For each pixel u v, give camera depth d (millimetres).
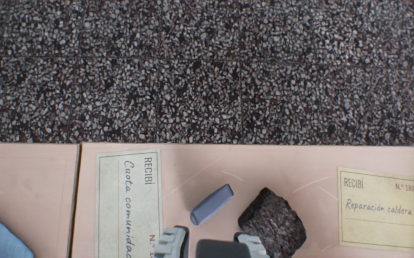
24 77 1125
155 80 1158
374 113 1188
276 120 1149
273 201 294
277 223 285
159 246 162
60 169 314
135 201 310
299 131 1144
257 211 289
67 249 295
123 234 300
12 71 1128
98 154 320
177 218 309
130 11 1233
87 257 293
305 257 308
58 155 318
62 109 1102
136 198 311
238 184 323
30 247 291
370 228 319
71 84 1130
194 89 1160
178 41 1211
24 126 1075
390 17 1326
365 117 1180
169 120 1119
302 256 308
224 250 97
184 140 1103
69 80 1134
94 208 306
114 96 1129
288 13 1286
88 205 306
